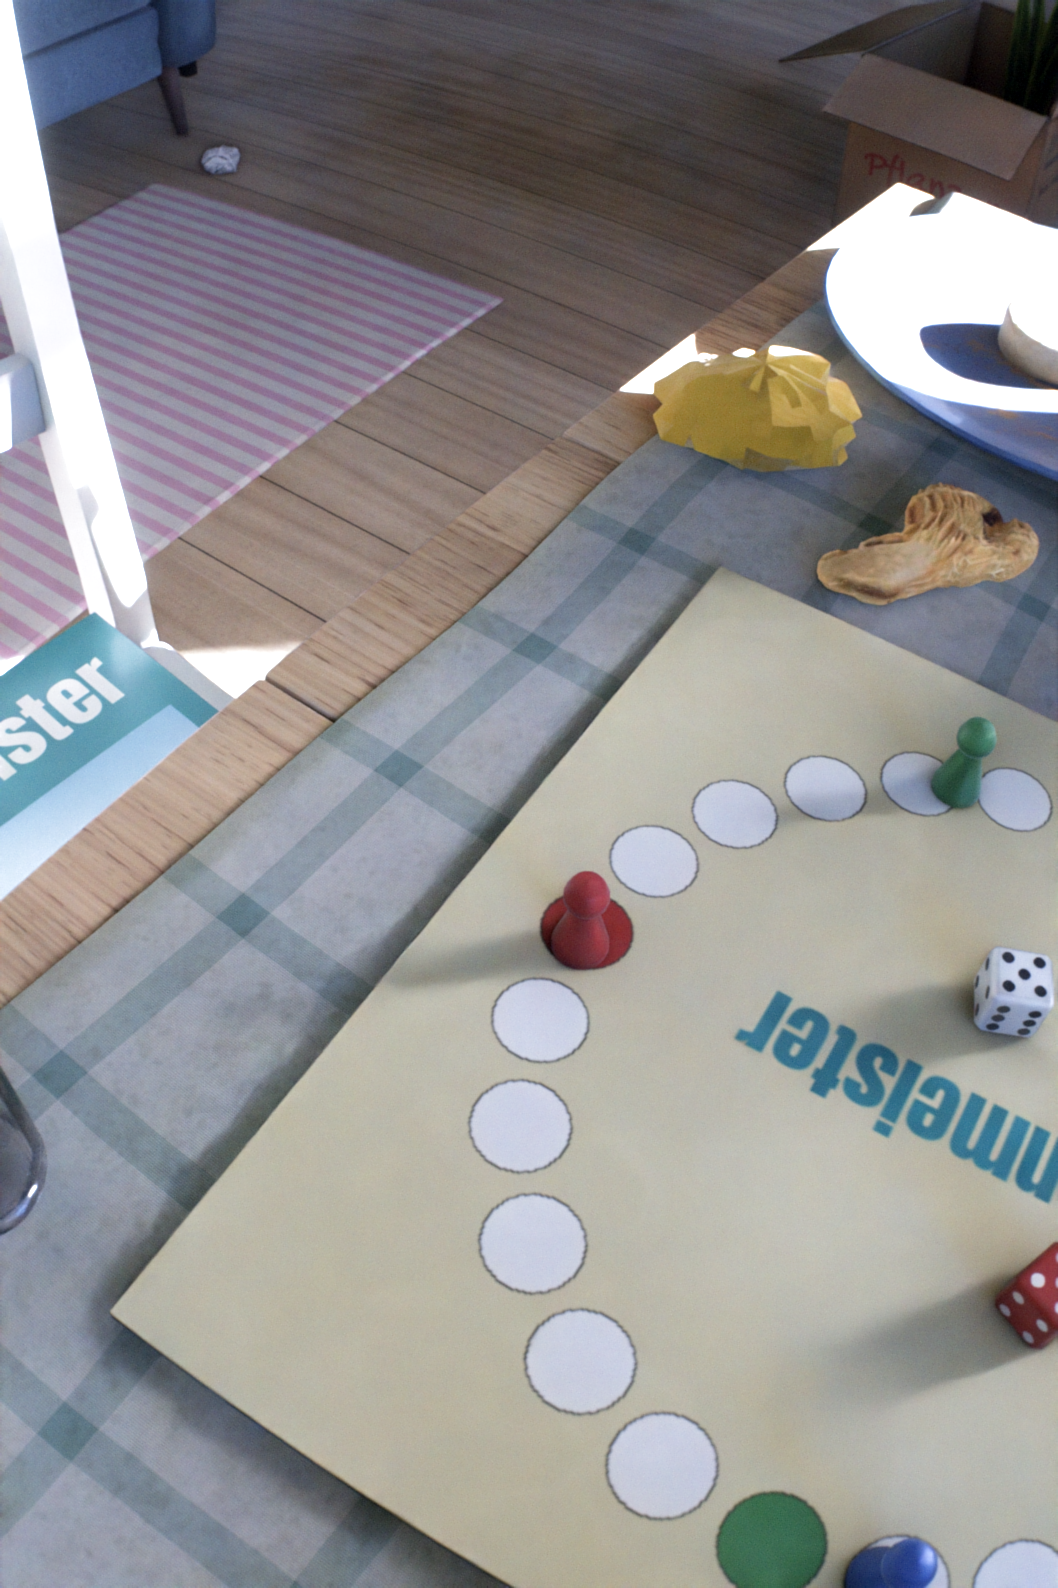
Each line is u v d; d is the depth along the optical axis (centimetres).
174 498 159.5
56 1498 23.5
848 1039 30.8
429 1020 30.7
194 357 179.9
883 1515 23.7
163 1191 28.1
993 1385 25.5
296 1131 28.8
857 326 49.1
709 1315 26.5
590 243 206.3
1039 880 34.0
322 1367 25.4
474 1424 24.8
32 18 182.8
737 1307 26.6
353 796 35.3
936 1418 25.0
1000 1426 24.9
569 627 39.8
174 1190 28.1
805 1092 29.9
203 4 210.2
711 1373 25.7
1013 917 33.3
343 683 38.2
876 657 39.1
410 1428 24.7
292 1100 29.2
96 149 228.5
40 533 154.7
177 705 68.9
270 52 262.7
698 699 37.6
